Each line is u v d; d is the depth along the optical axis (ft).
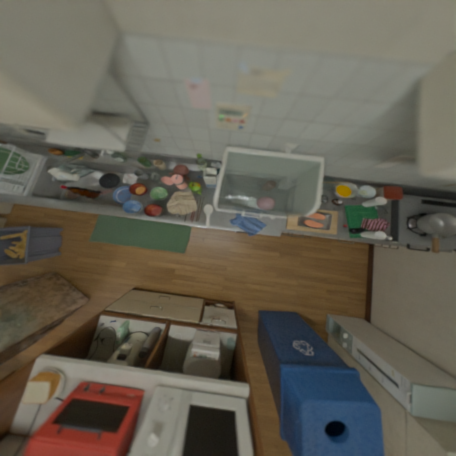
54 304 4.440
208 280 5.436
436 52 1.002
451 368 3.303
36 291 4.450
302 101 1.476
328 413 2.566
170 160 3.242
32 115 0.842
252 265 5.524
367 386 3.623
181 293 5.362
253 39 1.054
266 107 1.600
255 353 5.056
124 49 1.208
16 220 5.784
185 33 1.068
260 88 1.393
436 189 3.091
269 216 2.922
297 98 1.450
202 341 3.316
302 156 2.014
